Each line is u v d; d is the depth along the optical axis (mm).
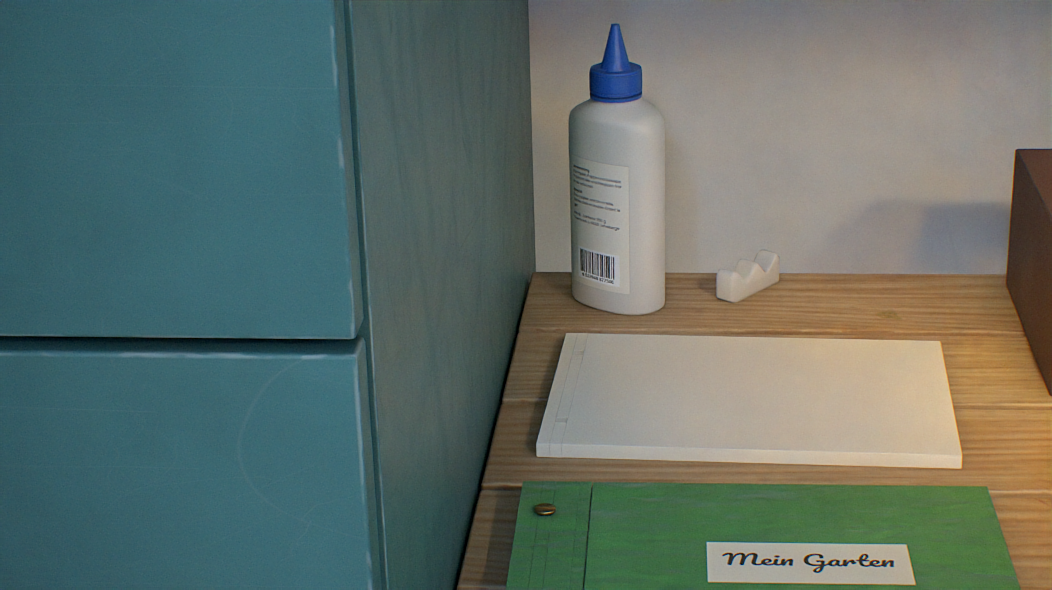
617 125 1118
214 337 641
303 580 674
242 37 600
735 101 1303
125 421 656
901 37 1277
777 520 889
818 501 906
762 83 1297
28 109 616
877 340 1097
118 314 641
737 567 849
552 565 855
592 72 1124
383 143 676
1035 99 1285
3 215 631
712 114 1308
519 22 1166
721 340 1104
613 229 1144
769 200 1328
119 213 627
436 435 816
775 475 961
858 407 1014
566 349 1098
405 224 727
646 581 840
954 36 1273
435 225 808
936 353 1078
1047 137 1294
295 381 644
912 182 1314
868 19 1274
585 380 1057
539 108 1317
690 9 1282
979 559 851
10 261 637
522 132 1190
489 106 1007
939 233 1326
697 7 1281
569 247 1354
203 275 632
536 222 1349
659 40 1292
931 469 962
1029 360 1084
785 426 995
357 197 638
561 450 985
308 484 659
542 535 881
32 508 672
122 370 648
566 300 1189
